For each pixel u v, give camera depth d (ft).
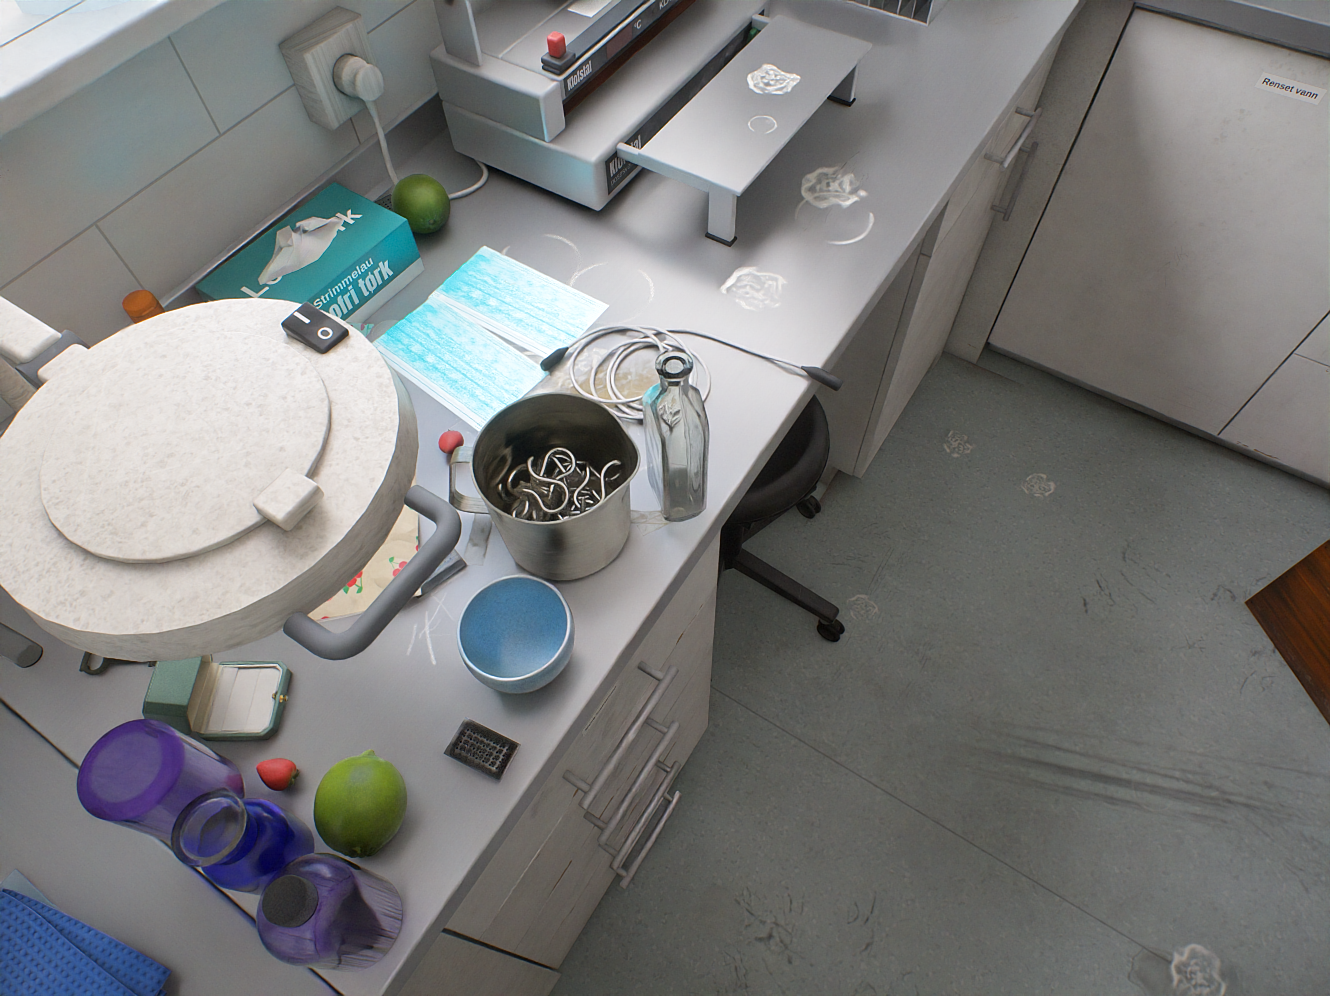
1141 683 5.220
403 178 3.097
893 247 3.089
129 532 1.243
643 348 2.858
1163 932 4.500
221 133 2.728
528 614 2.283
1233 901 4.571
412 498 1.335
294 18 2.763
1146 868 4.667
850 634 5.434
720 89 3.197
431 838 2.043
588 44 3.023
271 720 2.162
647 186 3.301
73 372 1.443
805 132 3.457
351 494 1.298
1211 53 4.221
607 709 2.697
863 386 5.019
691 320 2.921
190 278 2.853
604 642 2.300
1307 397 5.282
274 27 2.718
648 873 4.711
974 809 4.851
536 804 2.491
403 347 2.880
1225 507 5.868
